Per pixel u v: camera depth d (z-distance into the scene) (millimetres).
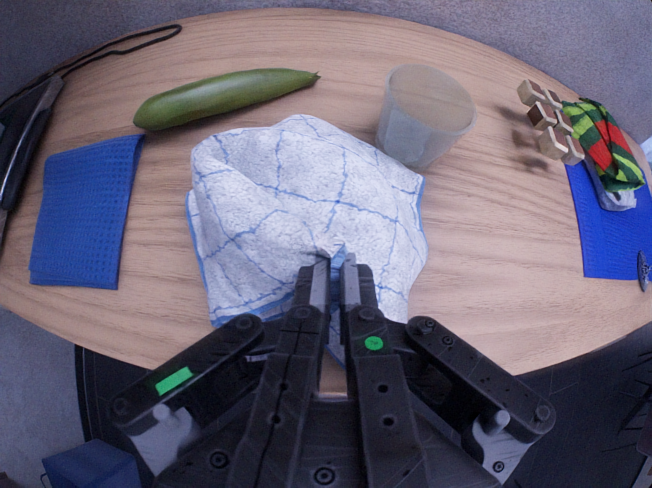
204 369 68
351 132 230
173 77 243
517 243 213
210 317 171
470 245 210
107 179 198
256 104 234
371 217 131
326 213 129
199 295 188
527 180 233
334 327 144
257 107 233
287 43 261
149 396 57
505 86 272
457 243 209
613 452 690
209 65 248
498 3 223
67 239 184
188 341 179
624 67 178
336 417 58
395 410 53
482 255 208
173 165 214
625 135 312
